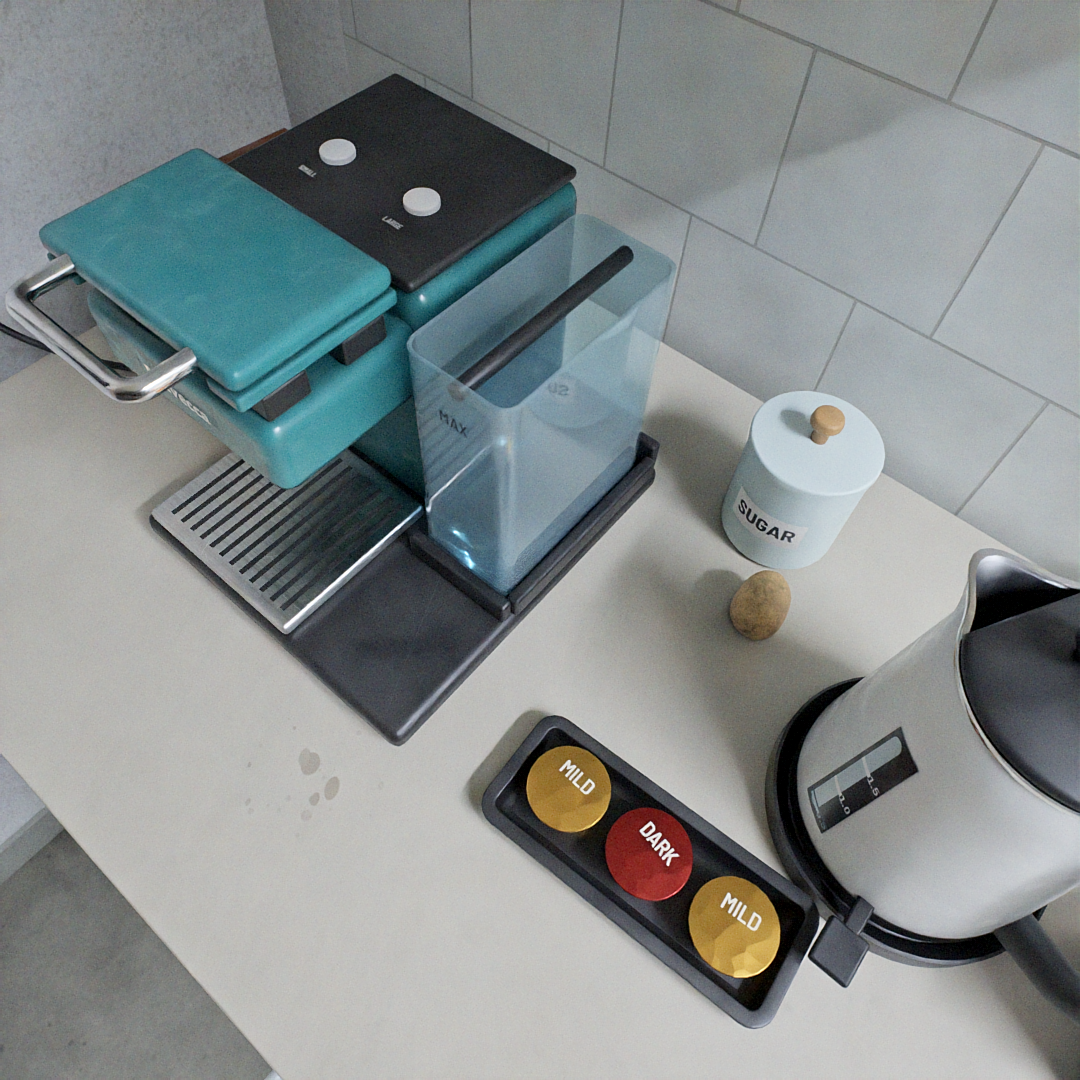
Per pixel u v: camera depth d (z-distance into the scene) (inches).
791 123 21.99
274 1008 18.64
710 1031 18.72
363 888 20.07
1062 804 13.41
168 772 21.40
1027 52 17.55
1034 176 18.99
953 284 21.91
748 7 20.77
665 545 25.80
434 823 20.96
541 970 19.26
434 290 18.16
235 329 15.50
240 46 33.80
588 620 24.27
